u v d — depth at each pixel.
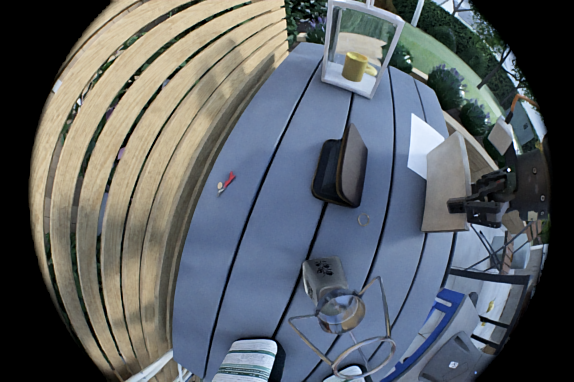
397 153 0.247
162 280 0.260
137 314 0.148
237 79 0.331
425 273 0.189
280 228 0.228
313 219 0.228
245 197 0.242
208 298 0.203
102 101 0.058
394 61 0.429
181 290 0.205
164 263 0.270
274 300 0.201
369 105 0.277
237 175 0.251
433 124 0.264
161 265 0.259
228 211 0.238
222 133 0.396
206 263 0.218
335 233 0.222
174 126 0.220
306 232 0.224
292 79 0.305
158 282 0.247
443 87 0.383
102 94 0.052
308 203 0.234
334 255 0.214
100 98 0.052
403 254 0.204
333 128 0.264
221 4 0.116
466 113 0.416
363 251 0.212
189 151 0.288
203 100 0.262
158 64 0.116
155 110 0.161
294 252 0.218
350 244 0.216
